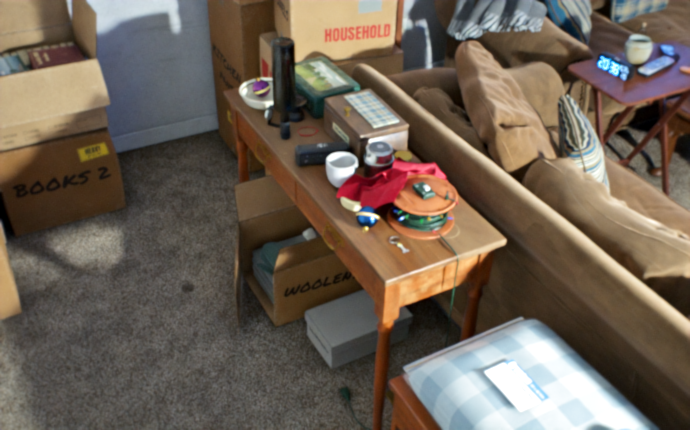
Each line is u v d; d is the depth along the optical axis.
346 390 2.622
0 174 3.062
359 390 2.651
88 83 2.993
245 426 2.528
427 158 2.493
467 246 2.075
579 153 2.475
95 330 2.843
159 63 3.625
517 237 2.178
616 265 1.926
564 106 2.677
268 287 2.945
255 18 3.224
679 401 1.843
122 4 3.392
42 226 3.276
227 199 3.498
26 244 3.214
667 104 3.505
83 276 3.070
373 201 2.150
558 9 3.575
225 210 3.428
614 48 3.799
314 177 2.312
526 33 3.511
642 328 1.823
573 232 2.009
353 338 2.676
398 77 2.907
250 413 2.568
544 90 3.162
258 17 3.228
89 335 2.827
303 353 2.780
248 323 2.887
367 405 2.609
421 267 2.003
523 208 2.115
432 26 4.278
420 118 2.473
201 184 3.580
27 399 2.602
